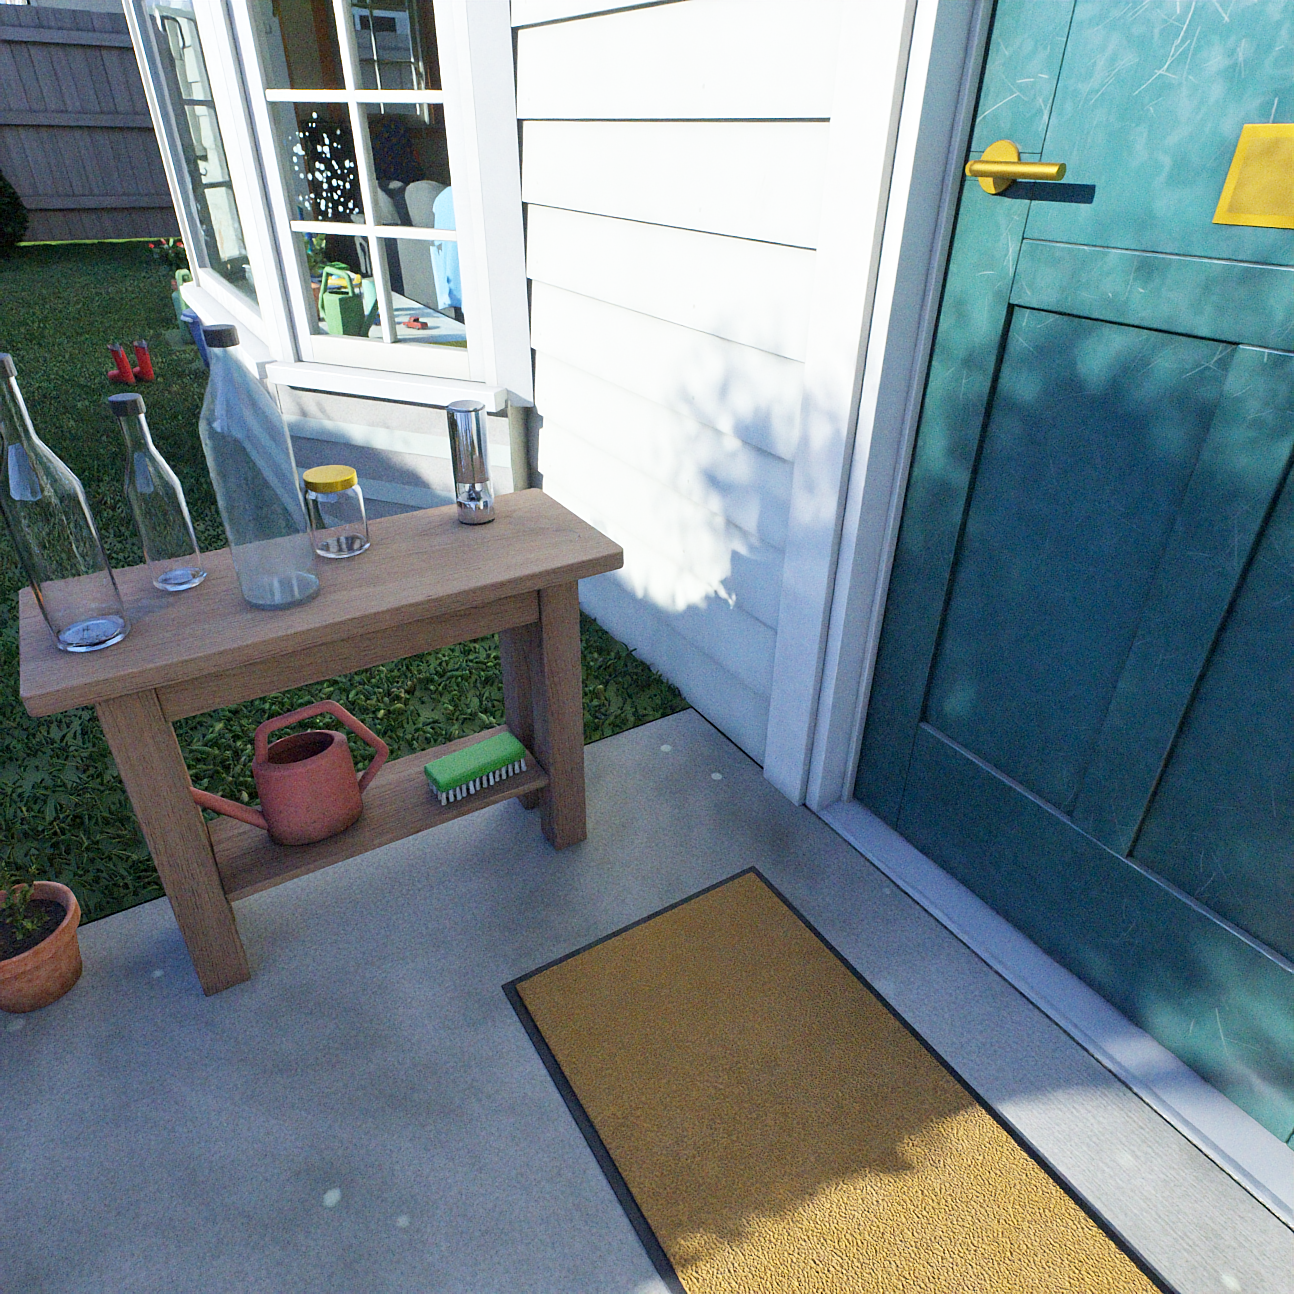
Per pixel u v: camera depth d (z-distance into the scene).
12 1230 0.965
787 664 1.466
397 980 1.237
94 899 1.365
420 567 1.129
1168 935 1.093
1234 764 0.977
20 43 7.582
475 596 1.090
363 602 1.045
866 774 1.513
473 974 1.246
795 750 1.513
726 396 1.452
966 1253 0.937
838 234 1.123
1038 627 1.146
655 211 1.480
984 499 1.165
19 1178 1.011
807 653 1.411
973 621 1.236
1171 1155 1.039
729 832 1.498
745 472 1.468
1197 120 0.836
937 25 0.959
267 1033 1.166
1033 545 1.120
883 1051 1.135
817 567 1.332
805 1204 0.976
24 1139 1.048
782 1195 0.983
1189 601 0.959
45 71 7.723
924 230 1.078
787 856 1.450
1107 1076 1.122
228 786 1.571
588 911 1.346
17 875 1.390
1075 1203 0.982
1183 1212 0.986
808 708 1.448
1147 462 0.970
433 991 1.221
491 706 1.790
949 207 1.067
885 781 1.474
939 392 1.167
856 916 1.341
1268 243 0.813
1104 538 1.036
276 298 2.196
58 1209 0.982
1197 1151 1.044
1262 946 1.003
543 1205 0.983
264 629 0.988
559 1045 1.139
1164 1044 1.142
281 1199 0.989
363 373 2.183
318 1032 1.167
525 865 1.429
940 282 1.114
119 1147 1.039
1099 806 1.127
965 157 1.048
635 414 1.727
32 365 4.246
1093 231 0.943
